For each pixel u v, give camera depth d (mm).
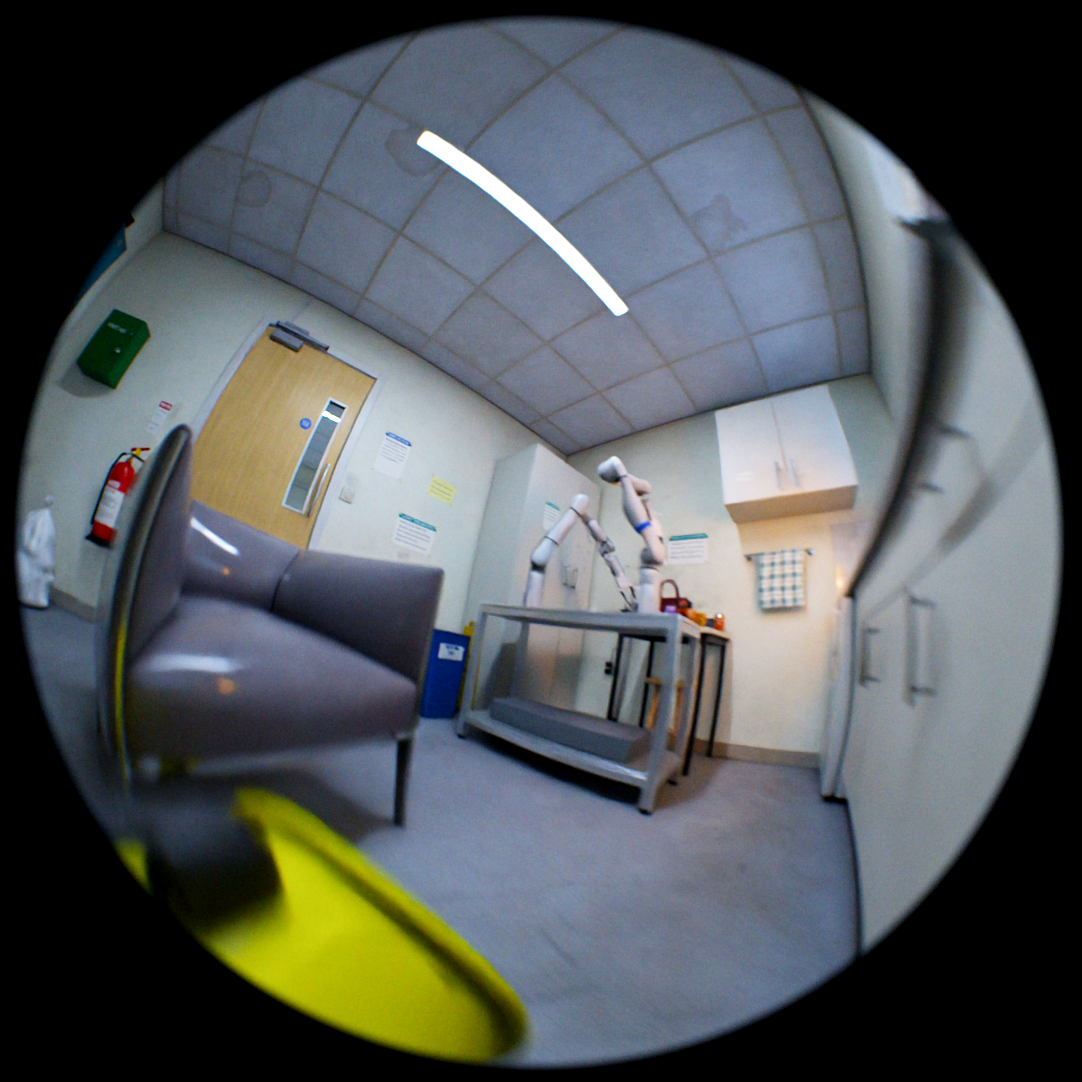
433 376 2320
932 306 99
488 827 717
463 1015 54
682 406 2332
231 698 295
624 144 701
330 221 1068
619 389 2317
